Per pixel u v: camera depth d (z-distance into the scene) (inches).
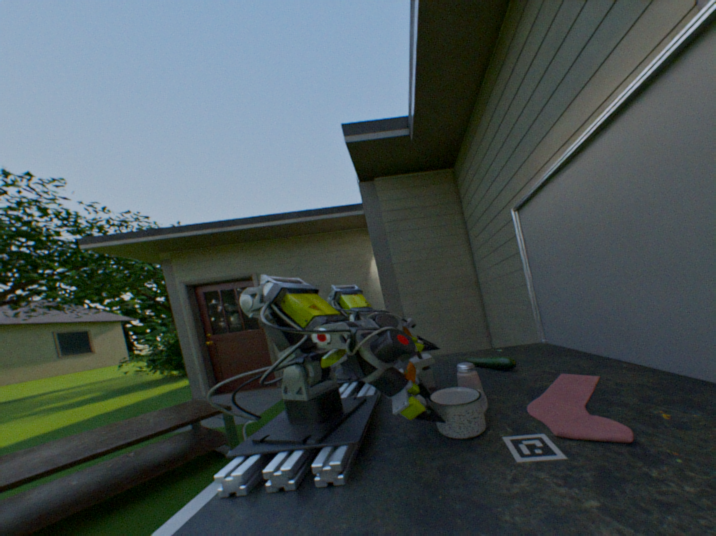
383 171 82.24
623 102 20.86
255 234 122.27
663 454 12.11
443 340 81.20
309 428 16.34
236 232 116.93
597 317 30.10
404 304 81.11
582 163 27.22
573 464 12.20
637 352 25.59
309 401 16.81
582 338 33.74
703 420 14.51
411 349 14.56
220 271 131.43
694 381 20.00
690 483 10.22
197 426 76.16
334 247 131.68
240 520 11.29
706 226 17.62
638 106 20.31
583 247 29.84
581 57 27.90
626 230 23.79
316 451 15.75
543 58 33.31
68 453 47.02
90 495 46.89
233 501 12.62
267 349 136.33
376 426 19.11
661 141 19.23
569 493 10.48
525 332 56.25
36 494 49.58
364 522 10.32
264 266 131.64
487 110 51.06
